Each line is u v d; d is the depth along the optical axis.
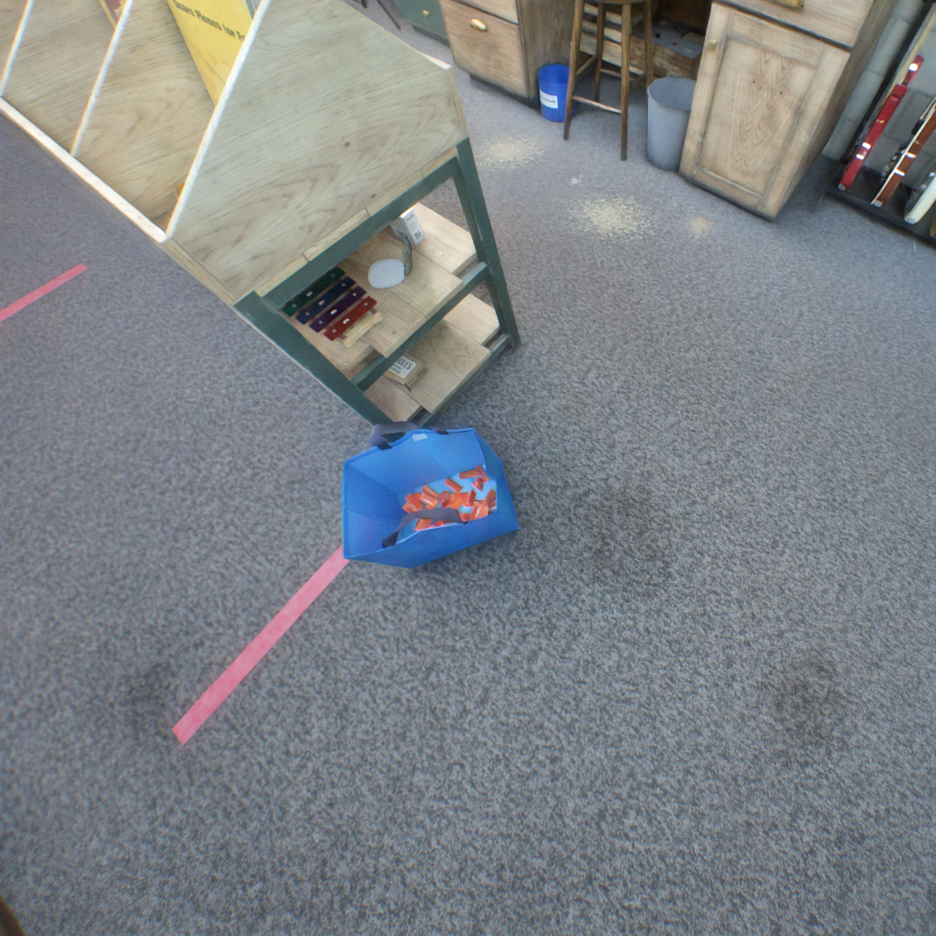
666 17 1.990
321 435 1.301
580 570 1.169
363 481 1.030
